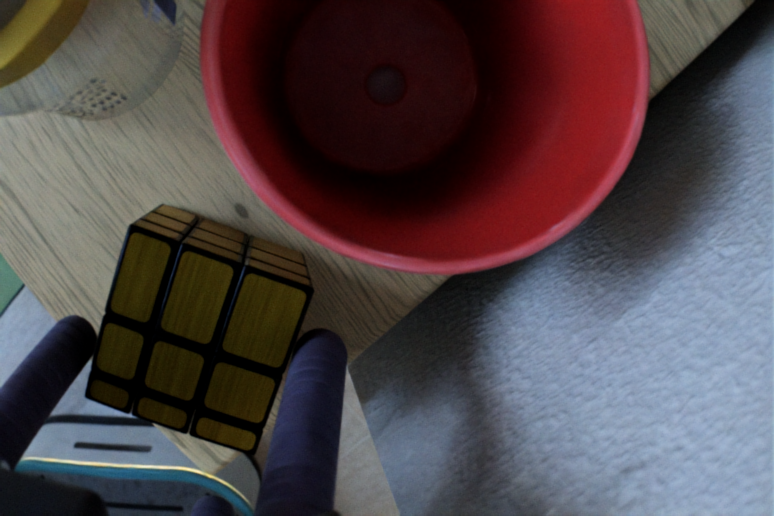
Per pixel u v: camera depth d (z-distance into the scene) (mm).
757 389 136
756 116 239
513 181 181
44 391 159
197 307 178
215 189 227
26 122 208
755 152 219
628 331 197
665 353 175
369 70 220
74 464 865
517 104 203
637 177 280
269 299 181
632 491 143
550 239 151
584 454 167
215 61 130
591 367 197
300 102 220
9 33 96
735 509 113
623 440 160
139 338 176
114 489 875
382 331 250
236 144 134
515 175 183
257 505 126
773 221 180
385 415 267
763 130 226
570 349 213
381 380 298
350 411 1199
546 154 177
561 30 173
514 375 225
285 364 186
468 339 272
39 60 110
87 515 84
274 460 138
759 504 108
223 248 189
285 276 183
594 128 162
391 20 219
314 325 244
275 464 136
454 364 263
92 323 228
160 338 177
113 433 994
